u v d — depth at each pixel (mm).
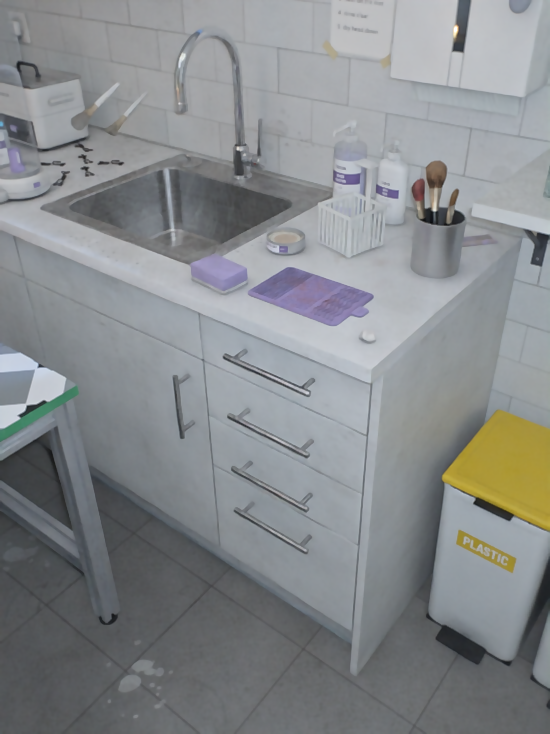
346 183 1530
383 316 1220
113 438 1841
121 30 1916
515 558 1459
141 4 1830
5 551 1955
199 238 1899
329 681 1627
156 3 1797
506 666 1653
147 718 1563
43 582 1867
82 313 1639
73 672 1656
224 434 1506
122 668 1661
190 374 1479
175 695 1605
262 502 1537
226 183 1766
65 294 1646
